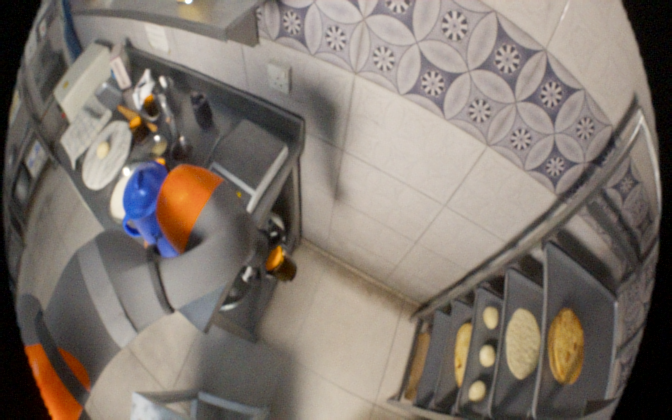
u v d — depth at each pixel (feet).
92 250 0.741
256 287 4.544
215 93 3.342
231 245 1.135
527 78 1.546
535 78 1.503
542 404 1.250
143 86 3.442
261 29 2.422
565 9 1.016
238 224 1.171
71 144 2.734
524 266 2.962
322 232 5.130
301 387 4.412
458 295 3.394
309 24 2.173
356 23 1.982
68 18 3.656
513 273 2.363
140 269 0.842
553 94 1.476
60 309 0.524
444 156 2.504
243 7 1.556
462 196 2.744
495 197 2.498
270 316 4.948
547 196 2.092
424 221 3.388
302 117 3.100
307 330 4.913
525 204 2.325
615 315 1.528
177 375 4.119
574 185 1.806
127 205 1.674
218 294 2.328
